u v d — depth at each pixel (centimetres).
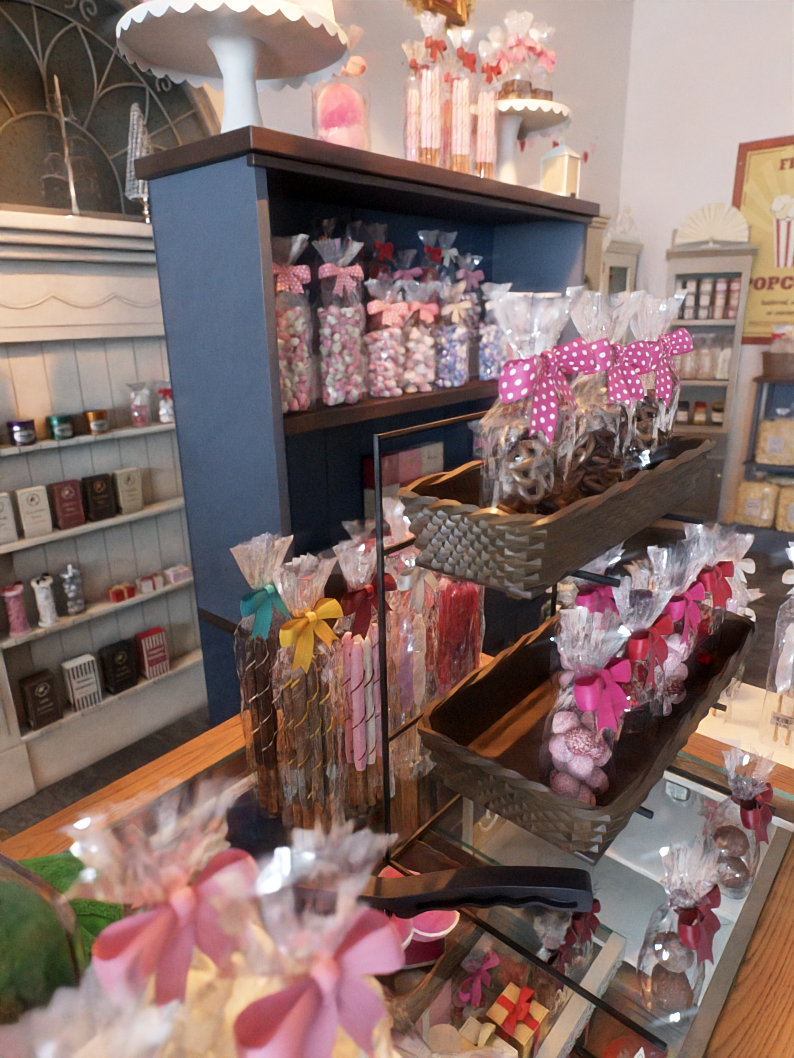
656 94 449.3
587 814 42.0
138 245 203.7
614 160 464.3
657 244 471.3
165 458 245.7
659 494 55.3
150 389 236.4
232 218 110.4
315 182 128.3
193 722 261.2
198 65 123.4
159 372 237.8
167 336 131.3
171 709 259.4
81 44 199.5
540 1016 76.4
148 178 121.6
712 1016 51.8
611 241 399.4
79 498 218.6
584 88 418.0
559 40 388.1
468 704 56.5
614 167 466.2
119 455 232.2
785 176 412.5
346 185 132.0
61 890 48.0
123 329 217.9
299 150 107.2
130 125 202.1
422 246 180.4
